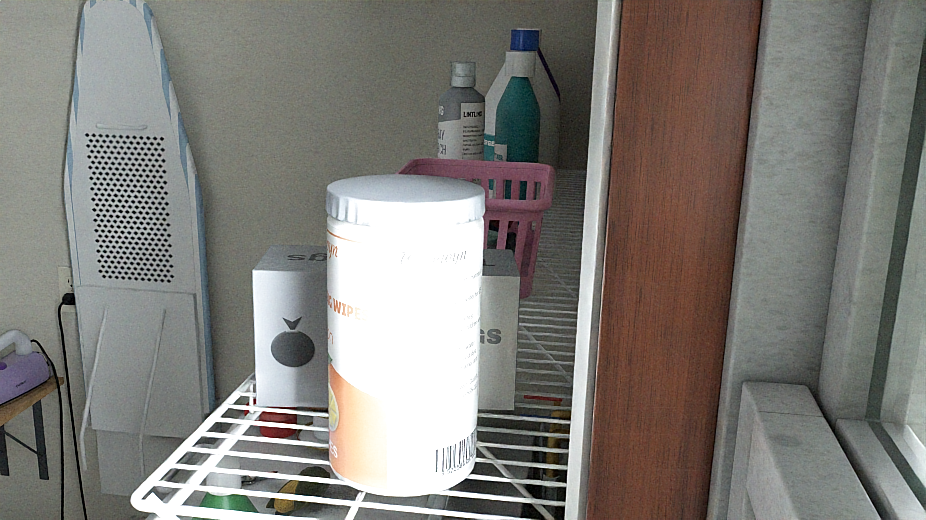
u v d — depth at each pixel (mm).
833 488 334
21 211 2197
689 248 444
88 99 2021
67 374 2225
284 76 2022
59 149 2142
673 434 469
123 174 2061
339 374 606
